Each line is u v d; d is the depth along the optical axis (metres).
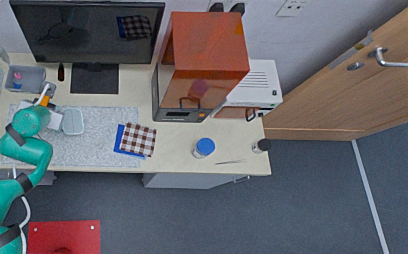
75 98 1.112
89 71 1.136
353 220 1.674
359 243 1.630
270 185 1.748
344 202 1.711
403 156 1.810
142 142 1.032
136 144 1.027
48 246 1.618
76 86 1.117
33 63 1.169
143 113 1.088
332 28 1.002
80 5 0.754
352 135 1.729
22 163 1.017
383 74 1.044
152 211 1.696
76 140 1.047
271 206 1.704
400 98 1.233
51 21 0.817
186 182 1.404
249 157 1.026
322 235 1.646
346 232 1.651
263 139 0.984
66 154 1.028
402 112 1.381
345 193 1.730
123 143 1.026
